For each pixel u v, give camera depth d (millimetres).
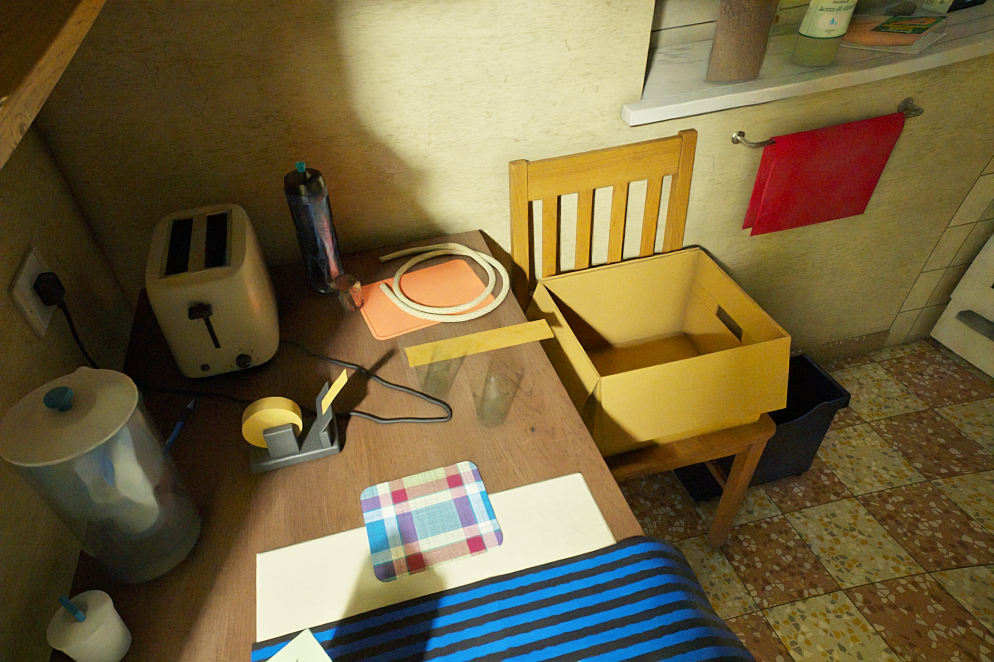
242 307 993
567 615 736
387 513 850
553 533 816
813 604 1481
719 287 1334
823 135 1421
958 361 2031
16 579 776
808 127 1475
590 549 797
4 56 534
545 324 1128
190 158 1175
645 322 1483
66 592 872
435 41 1152
